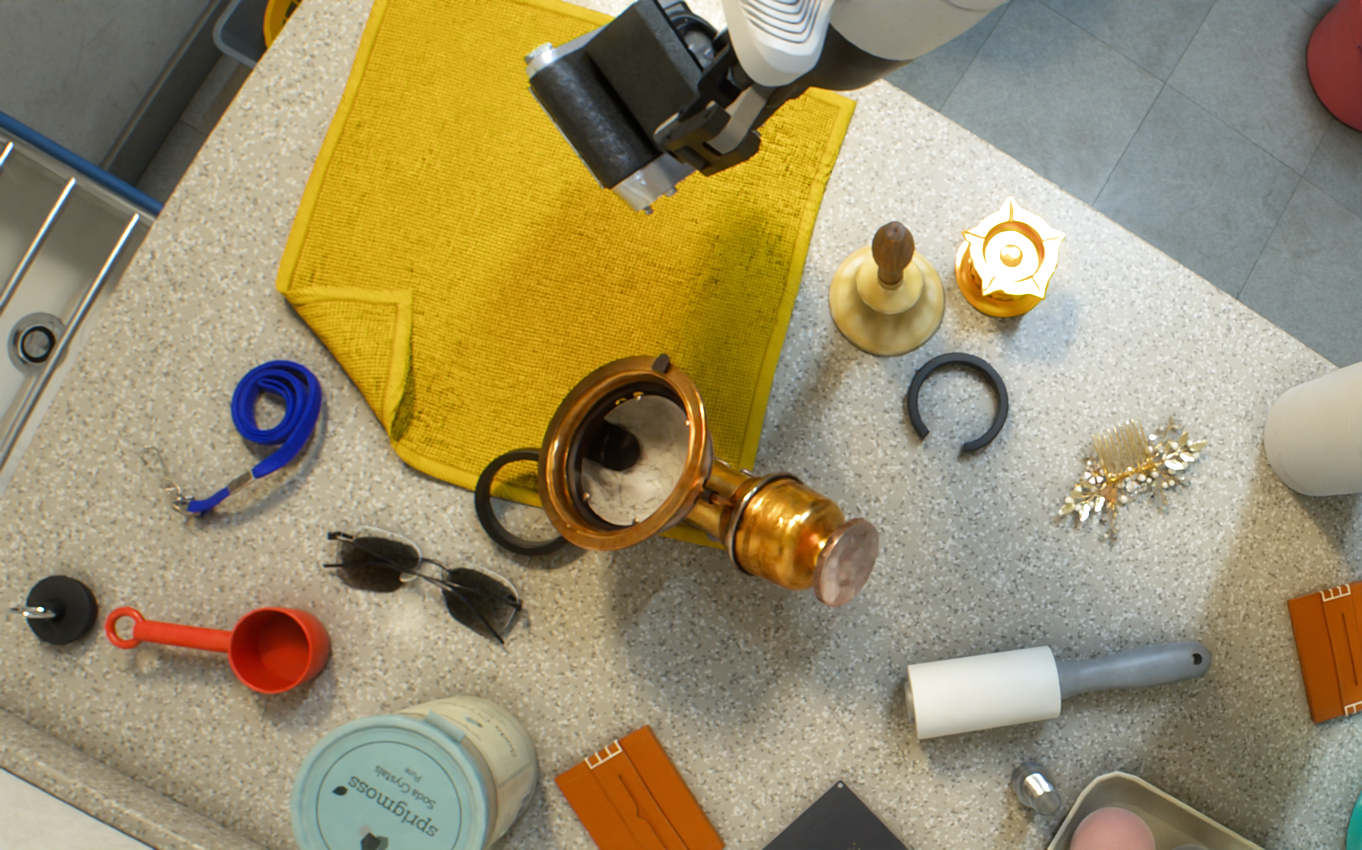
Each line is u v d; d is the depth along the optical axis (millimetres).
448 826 506
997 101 1605
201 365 556
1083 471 741
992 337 719
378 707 596
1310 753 801
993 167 717
